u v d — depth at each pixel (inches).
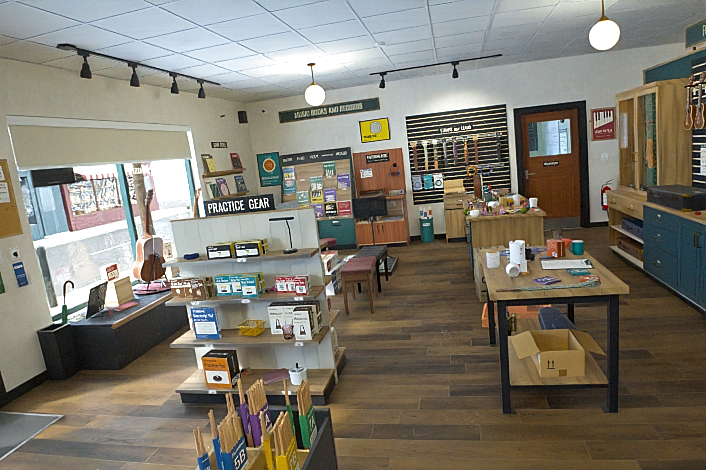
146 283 196.87
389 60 241.87
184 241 135.16
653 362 123.36
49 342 154.81
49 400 142.39
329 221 325.92
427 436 104.31
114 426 123.14
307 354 134.12
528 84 296.58
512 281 109.49
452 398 119.02
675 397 105.98
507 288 103.32
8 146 150.62
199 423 120.60
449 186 314.97
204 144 277.60
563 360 106.23
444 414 112.24
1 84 149.05
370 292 188.53
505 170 309.56
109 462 106.87
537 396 114.82
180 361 163.13
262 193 349.79
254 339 126.77
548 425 102.52
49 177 170.39
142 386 146.13
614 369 101.63
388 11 156.82
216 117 294.35
